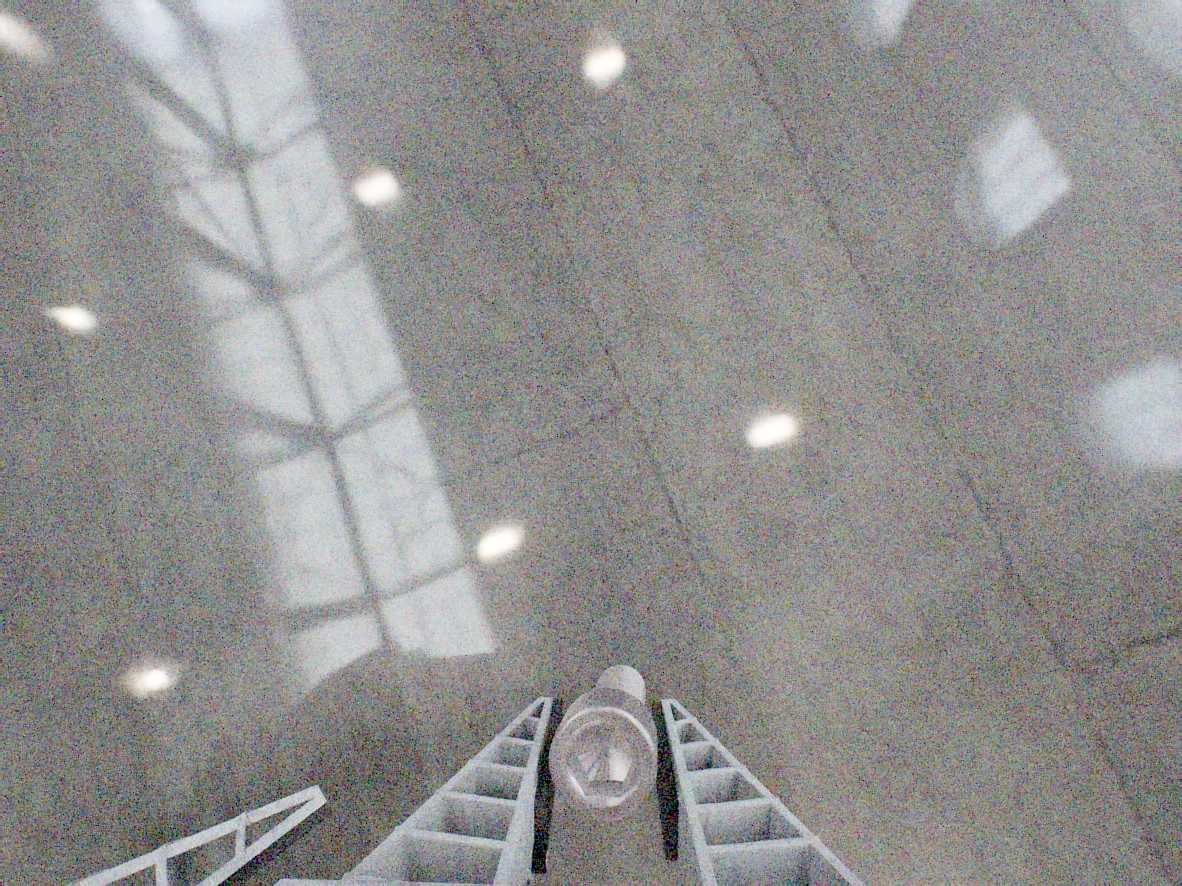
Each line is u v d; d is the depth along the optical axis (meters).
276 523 0.154
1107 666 0.128
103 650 0.154
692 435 0.146
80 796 0.149
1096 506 0.133
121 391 0.165
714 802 0.093
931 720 0.130
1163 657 0.127
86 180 0.178
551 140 0.162
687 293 0.151
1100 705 0.127
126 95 0.181
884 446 0.140
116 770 0.149
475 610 0.145
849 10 0.158
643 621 0.140
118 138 0.179
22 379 0.170
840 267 0.148
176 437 0.161
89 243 0.174
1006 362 0.140
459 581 0.147
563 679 0.140
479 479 0.150
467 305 0.158
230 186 0.172
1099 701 0.127
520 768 0.093
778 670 0.135
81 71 0.184
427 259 0.161
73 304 0.172
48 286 0.173
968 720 0.129
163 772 0.148
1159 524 0.131
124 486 0.161
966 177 0.148
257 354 0.162
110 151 0.178
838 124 0.154
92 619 0.156
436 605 0.146
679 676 0.137
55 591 0.158
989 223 0.146
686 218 0.155
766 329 0.148
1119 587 0.130
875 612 0.135
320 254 0.165
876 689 0.132
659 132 0.159
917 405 0.141
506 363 0.154
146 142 0.177
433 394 0.155
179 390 0.163
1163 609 0.129
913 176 0.150
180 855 0.087
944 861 0.126
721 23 0.162
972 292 0.143
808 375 0.145
